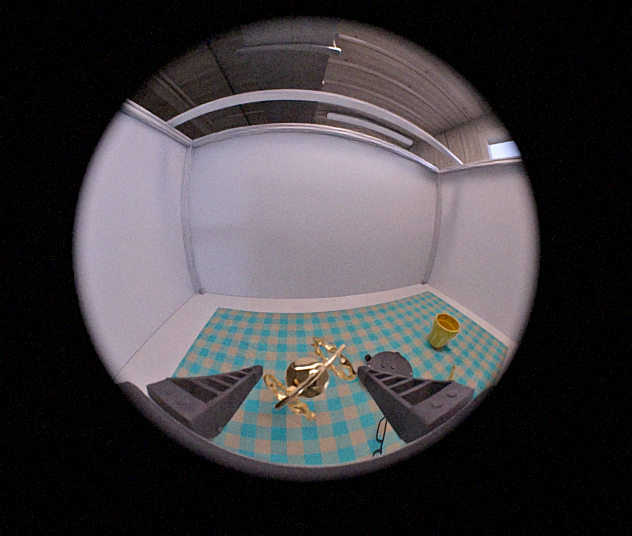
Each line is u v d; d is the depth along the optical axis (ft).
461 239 1.324
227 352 0.870
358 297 1.960
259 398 0.517
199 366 0.618
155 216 0.893
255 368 0.220
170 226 1.177
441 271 1.784
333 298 1.964
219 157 1.327
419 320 1.209
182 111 1.575
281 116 2.557
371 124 3.222
